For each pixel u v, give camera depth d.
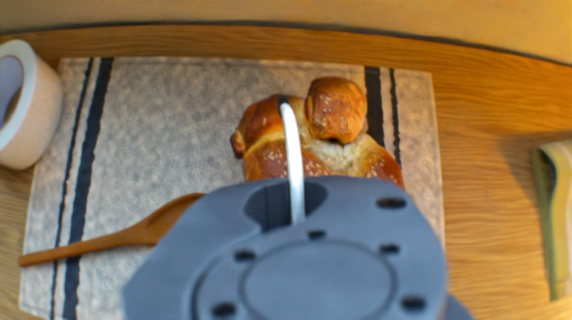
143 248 0.270
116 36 0.334
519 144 0.309
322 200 0.110
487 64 0.336
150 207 0.280
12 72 0.292
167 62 0.321
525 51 0.357
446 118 0.315
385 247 0.061
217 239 0.072
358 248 0.063
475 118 0.316
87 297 0.254
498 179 0.298
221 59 0.323
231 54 0.329
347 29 0.363
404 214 0.076
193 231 0.076
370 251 0.061
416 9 0.321
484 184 0.296
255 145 0.253
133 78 0.316
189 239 0.072
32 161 0.283
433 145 0.302
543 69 0.338
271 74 0.319
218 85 0.315
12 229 0.270
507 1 0.288
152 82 0.315
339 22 0.353
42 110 0.271
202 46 0.331
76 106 0.306
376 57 0.332
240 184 0.123
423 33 0.356
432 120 0.310
